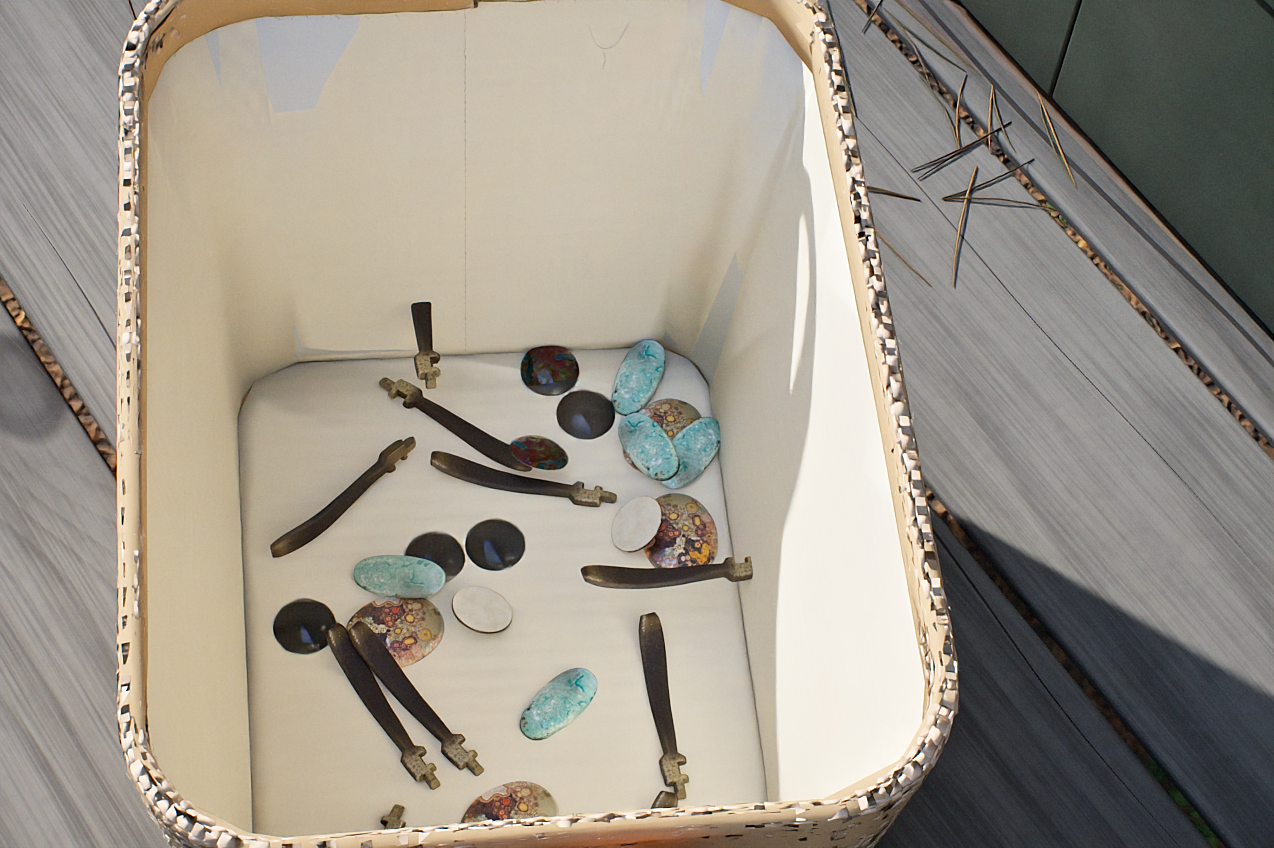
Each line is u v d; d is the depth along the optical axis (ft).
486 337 3.532
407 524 3.401
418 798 3.190
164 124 3.033
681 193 3.348
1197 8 3.430
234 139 3.173
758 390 3.288
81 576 3.352
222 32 3.043
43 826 3.161
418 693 3.255
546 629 3.328
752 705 3.288
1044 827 3.239
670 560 3.381
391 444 3.438
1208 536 3.488
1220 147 3.528
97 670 3.280
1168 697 3.351
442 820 3.177
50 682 3.267
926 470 3.518
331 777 3.199
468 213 3.339
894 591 2.721
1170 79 3.555
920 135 3.837
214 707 2.994
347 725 3.238
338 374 3.524
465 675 3.285
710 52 3.159
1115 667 3.370
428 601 3.334
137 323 2.702
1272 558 3.475
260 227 3.304
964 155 3.821
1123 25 3.592
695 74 3.190
